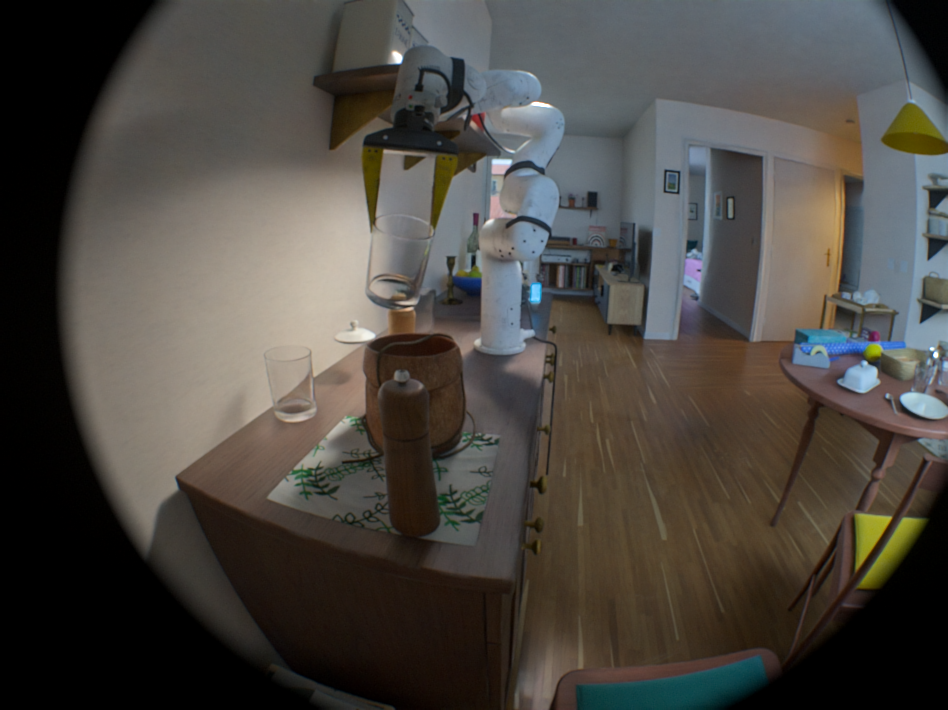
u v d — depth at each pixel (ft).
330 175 2.720
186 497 1.263
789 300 13.649
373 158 1.834
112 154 0.873
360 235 3.318
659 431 7.670
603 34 8.351
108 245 0.929
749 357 12.153
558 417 8.327
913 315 6.503
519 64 10.863
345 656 1.336
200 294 1.531
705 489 5.616
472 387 2.641
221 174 1.599
